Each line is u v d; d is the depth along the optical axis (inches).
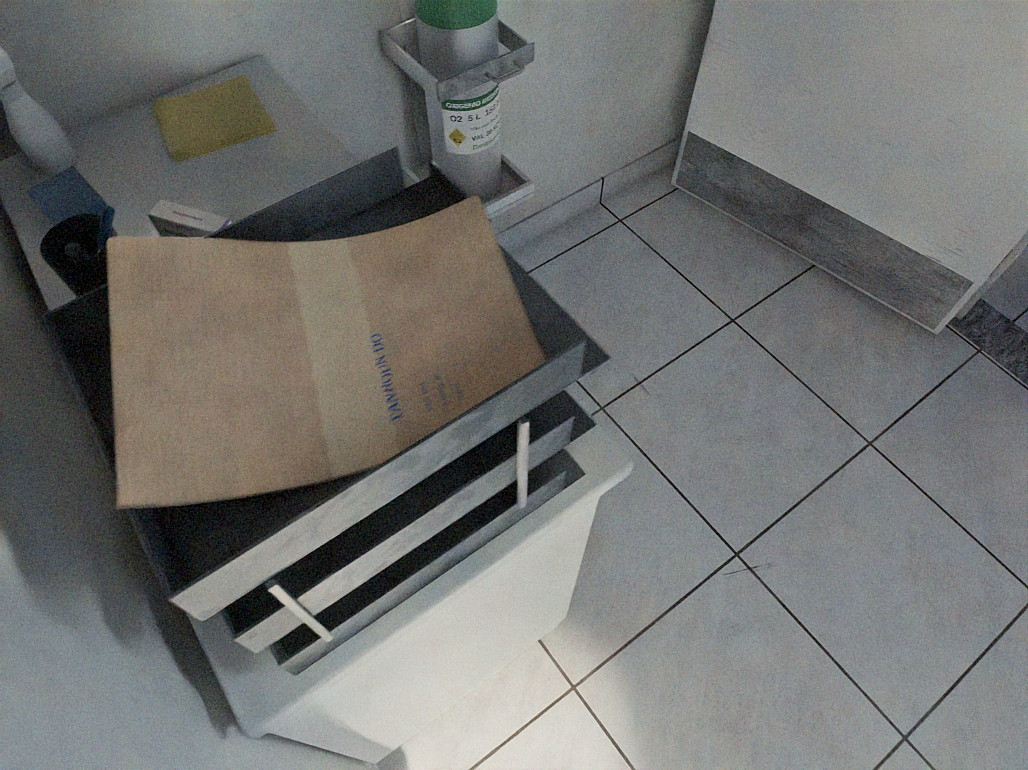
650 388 66.41
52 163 36.41
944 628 54.19
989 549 57.56
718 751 49.83
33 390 25.96
